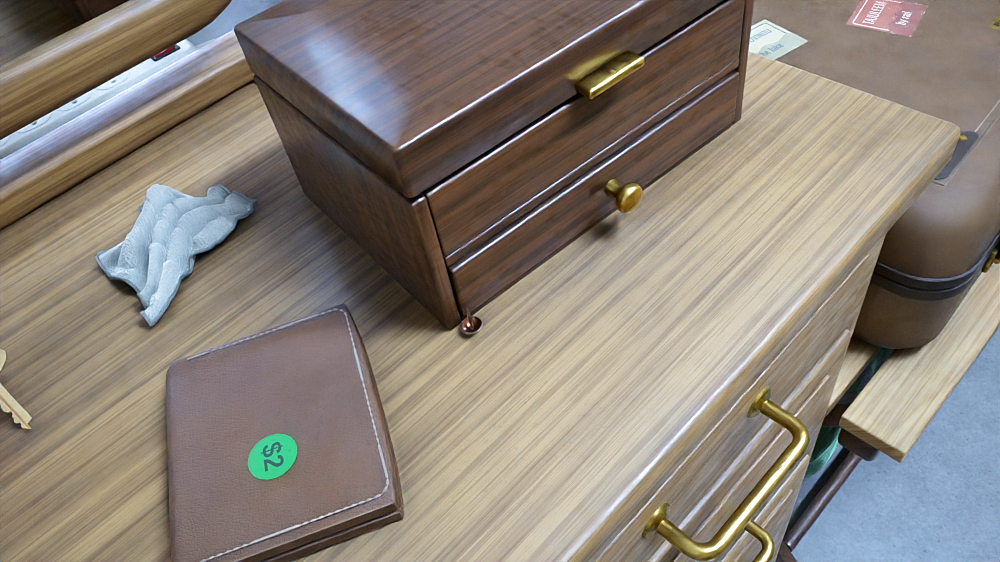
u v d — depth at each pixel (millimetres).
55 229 465
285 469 310
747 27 395
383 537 304
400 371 357
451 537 300
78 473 345
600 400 332
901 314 667
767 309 351
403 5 359
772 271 366
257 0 870
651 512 369
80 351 395
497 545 296
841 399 771
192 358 356
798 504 1145
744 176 411
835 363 534
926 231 601
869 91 696
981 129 643
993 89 675
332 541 301
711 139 432
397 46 336
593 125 355
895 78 703
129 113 500
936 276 623
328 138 346
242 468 314
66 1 428
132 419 361
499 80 307
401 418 340
